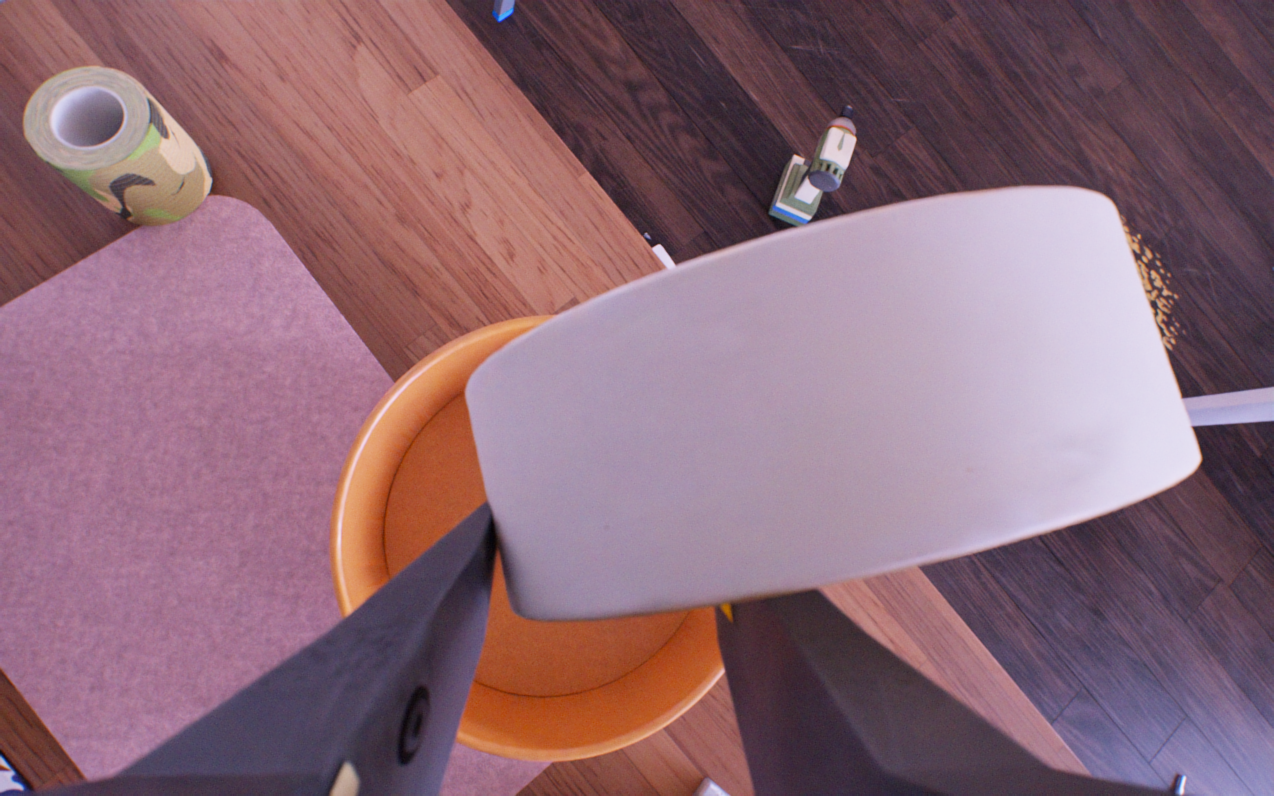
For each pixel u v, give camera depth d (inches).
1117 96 63.11
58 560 12.23
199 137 13.76
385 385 13.60
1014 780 2.27
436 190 14.45
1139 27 64.65
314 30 14.45
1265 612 58.47
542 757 10.70
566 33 54.49
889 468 2.79
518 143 14.90
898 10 60.22
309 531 13.00
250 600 12.67
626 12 55.64
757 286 2.93
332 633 2.98
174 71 13.85
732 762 13.93
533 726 11.61
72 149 11.38
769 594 2.87
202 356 13.09
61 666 12.02
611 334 3.17
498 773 13.01
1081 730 54.12
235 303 13.32
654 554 3.07
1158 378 3.34
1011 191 3.08
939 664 14.96
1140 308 3.44
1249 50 66.63
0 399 12.41
